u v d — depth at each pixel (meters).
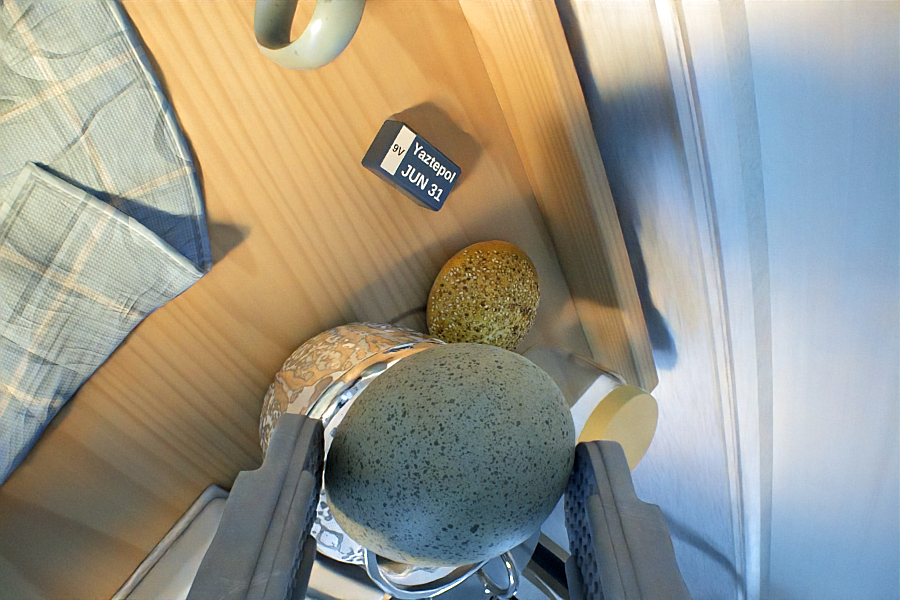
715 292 0.335
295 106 0.256
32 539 0.243
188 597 0.101
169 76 0.221
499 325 0.327
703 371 0.422
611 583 0.114
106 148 0.214
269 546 0.114
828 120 0.222
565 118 0.290
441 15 0.284
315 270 0.290
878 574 0.416
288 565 0.113
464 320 0.320
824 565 0.473
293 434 0.144
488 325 0.324
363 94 0.274
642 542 0.122
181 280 0.237
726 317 0.327
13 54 0.185
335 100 0.267
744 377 0.349
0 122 0.188
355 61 0.266
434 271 0.336
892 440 0.312
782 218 0.275
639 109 0.299
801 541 0.477
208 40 0.225
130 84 0.210
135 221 0.225
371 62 0.271
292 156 0.264
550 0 0.258
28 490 0.236
